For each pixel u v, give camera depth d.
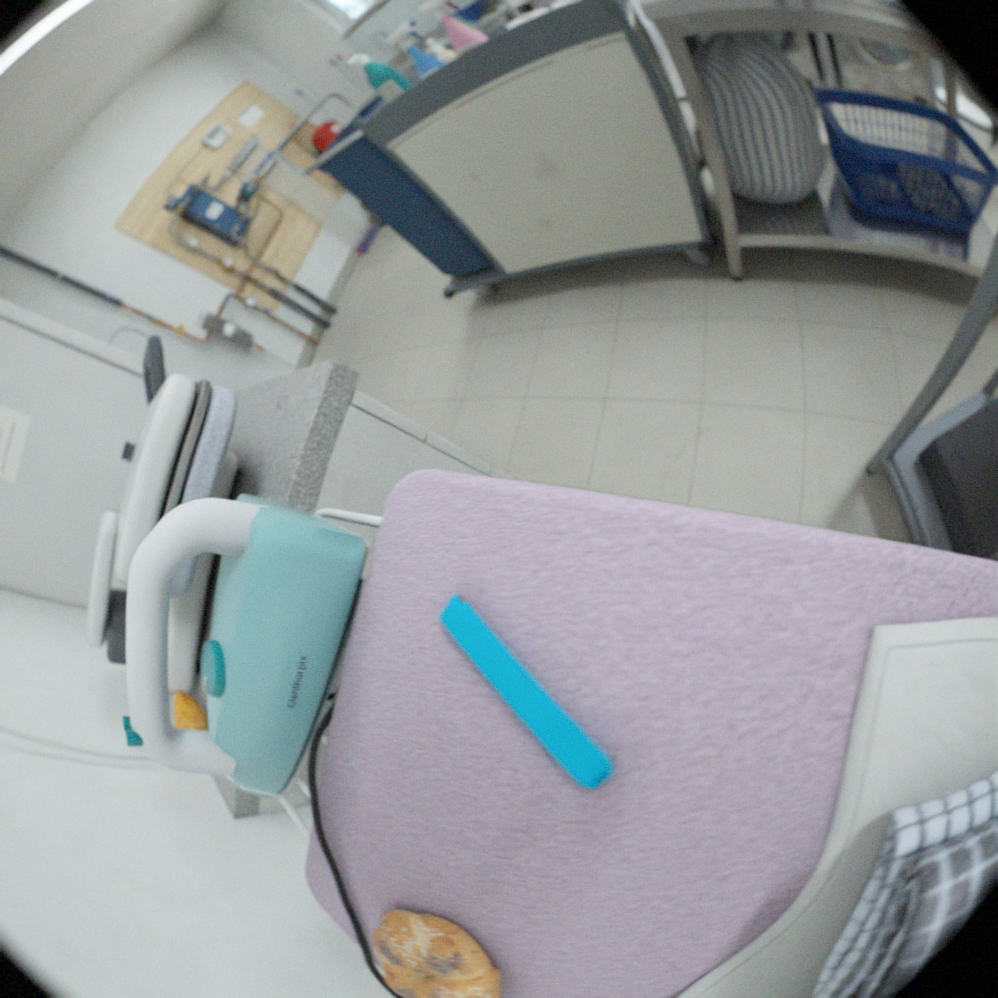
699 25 0.254
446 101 0.633
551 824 0.124
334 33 1.331
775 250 0.834
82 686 0.383
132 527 0.269
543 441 1.221
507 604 0.168
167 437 0.286
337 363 0.393
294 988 0.123
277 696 0.217
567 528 0.160
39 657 0.358
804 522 0.699
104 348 0.581
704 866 0.082
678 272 1.047
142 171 1.279
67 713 0.307
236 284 2.047
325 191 2.241
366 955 0.138
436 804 0.158
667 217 0.822
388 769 0.182
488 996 0.083
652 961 0.070
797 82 0.310
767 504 0.768
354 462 0.432
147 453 0.275
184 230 1.658
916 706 0.055
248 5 0.878
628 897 0.092
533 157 0.769
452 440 1.475
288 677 0.219
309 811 0.406
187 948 0.112
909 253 0.415
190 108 1.297
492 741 0.152
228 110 1.504
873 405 0.613
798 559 0.101
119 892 0.125
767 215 0.691
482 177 0.880
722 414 0.887
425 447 0.515
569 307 1.293
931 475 0.398
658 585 0.131
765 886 0.064
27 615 0.422
